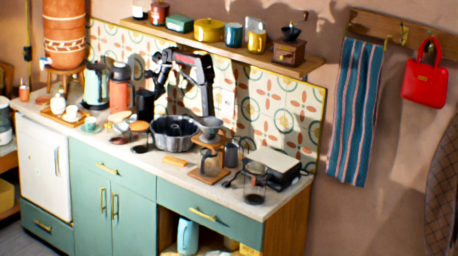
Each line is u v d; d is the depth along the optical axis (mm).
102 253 3637
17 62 4402
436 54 2657
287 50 2850
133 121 3590
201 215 3040
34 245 4068
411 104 2808
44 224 3911
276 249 3068
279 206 2959
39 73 4285
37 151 3720
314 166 3188
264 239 2930
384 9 2760
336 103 2944
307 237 3346
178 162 3198
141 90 3478
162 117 3442
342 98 2905
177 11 3437
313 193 3248
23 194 3939
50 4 3592
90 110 3705
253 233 2926
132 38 3672
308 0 2965
